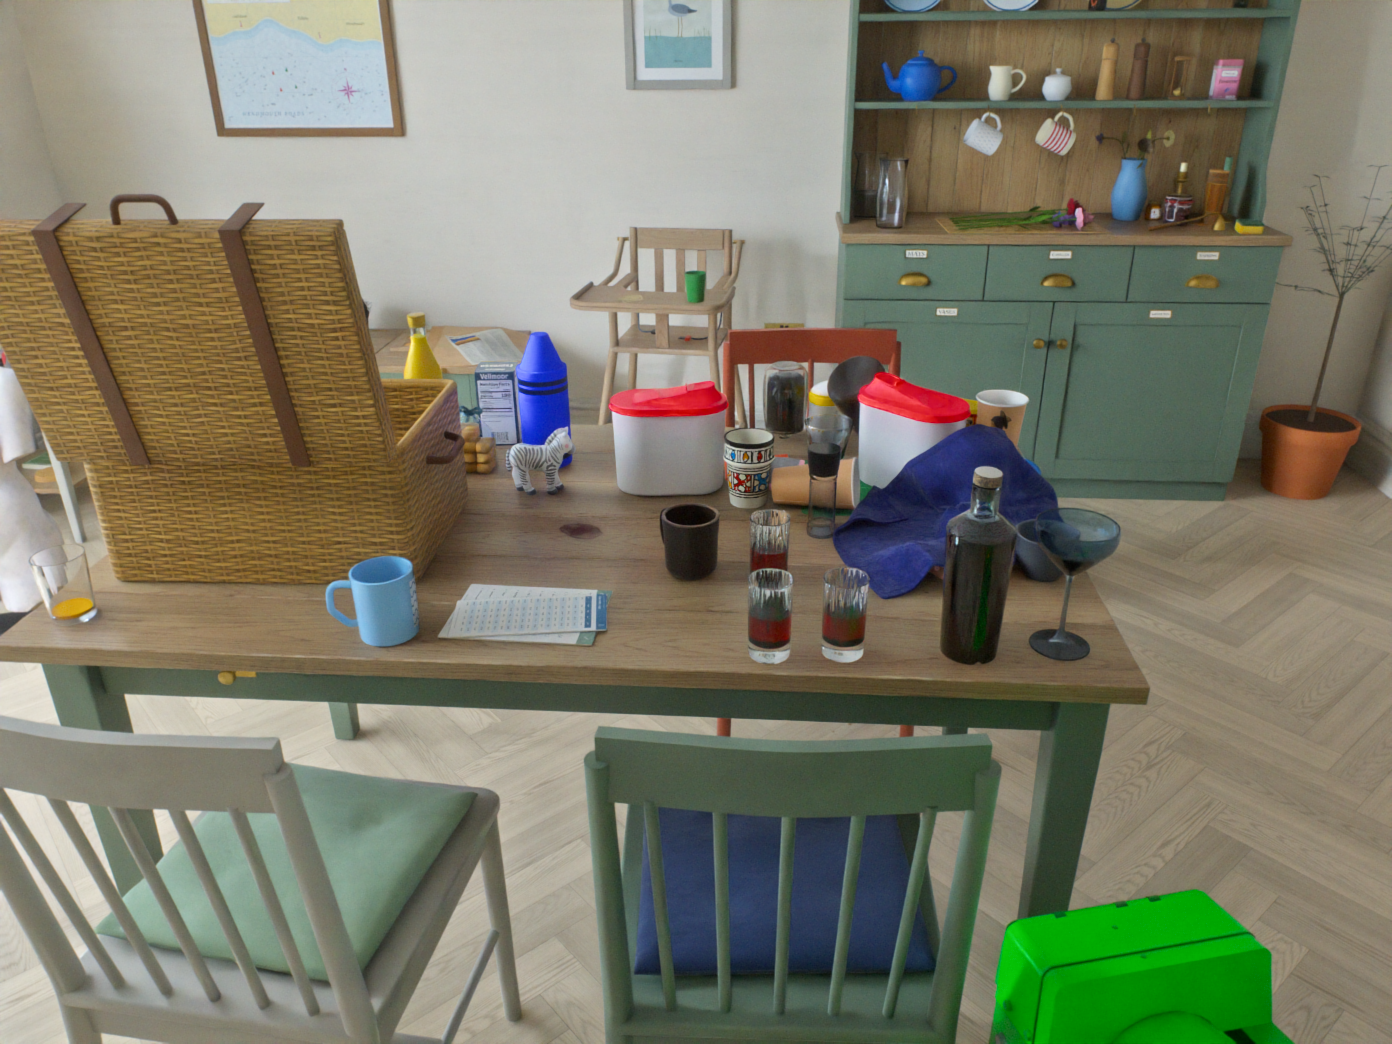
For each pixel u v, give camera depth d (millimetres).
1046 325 3387
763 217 3772
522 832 2155
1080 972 1107
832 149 3659
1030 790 2260
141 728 2489
